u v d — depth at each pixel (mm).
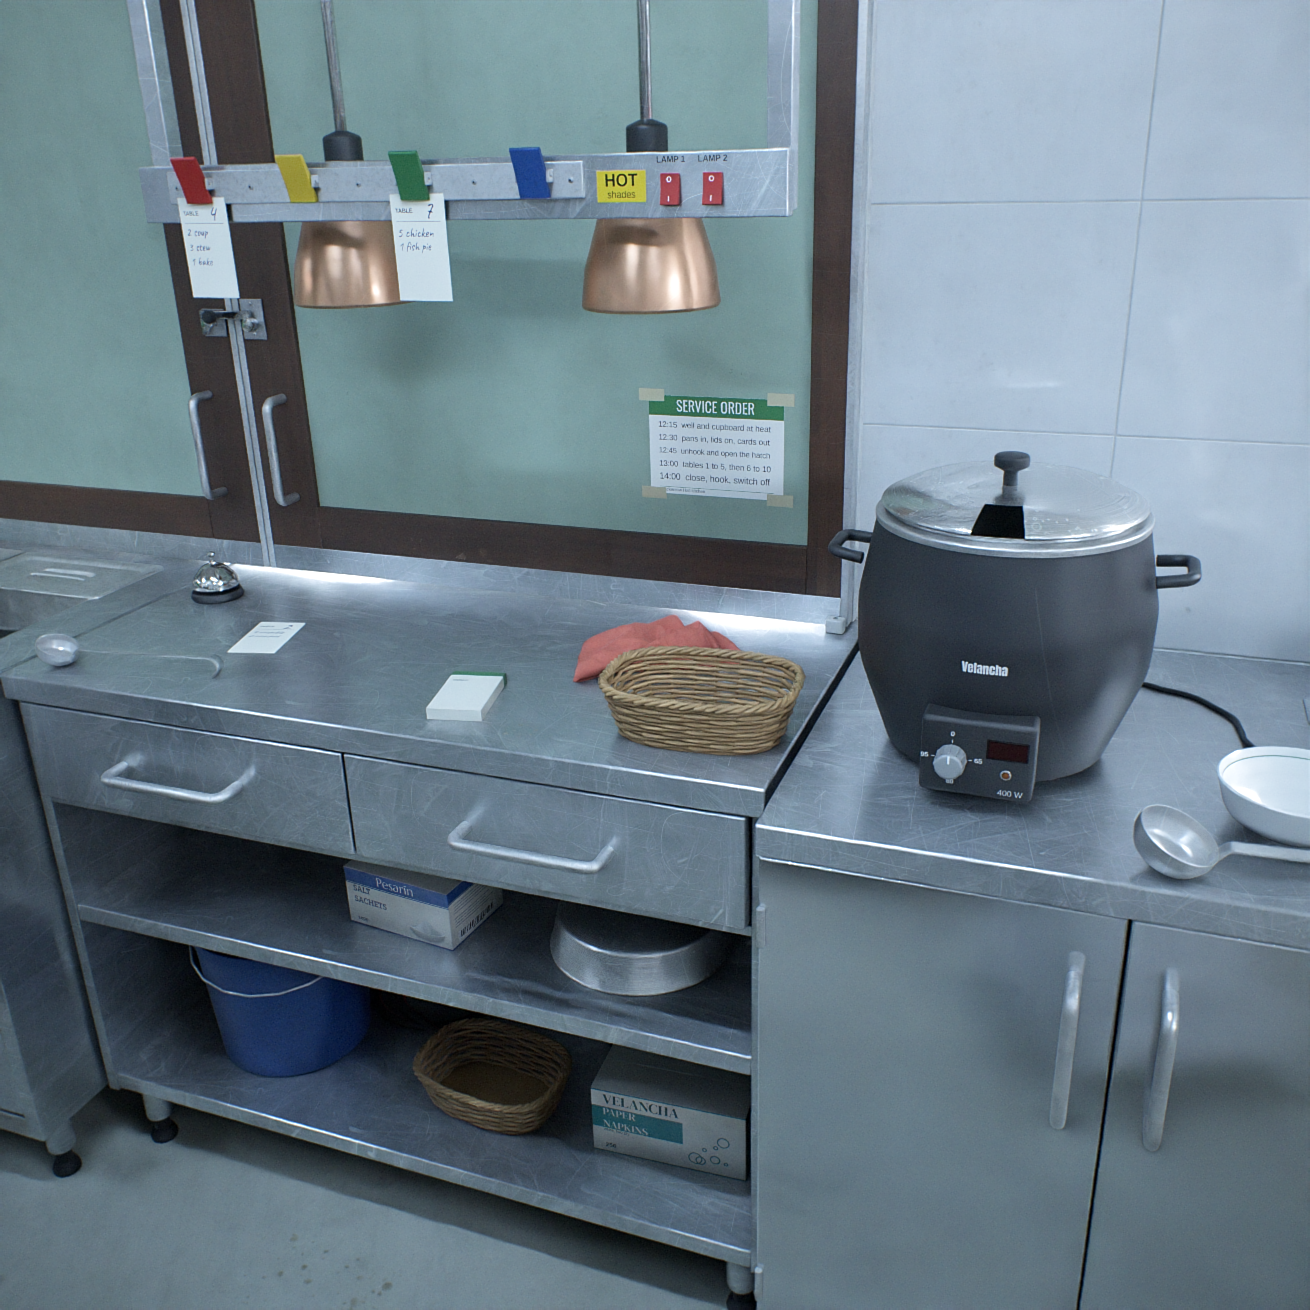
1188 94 1547
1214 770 1456
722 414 1862
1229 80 1526
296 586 2174
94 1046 2116
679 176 1405
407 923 1878
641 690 1658
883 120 1681
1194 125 1556
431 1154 1936
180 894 2022
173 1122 2223
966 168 1666
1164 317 1645
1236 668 1728
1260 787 1372
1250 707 1611
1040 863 1282
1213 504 1706
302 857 2117
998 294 1708
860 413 1812
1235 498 1694
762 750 1533
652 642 1744
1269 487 1674
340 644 1911
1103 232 1635
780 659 1609
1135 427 1707
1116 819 1359
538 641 1899
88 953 2041
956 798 1413
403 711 1676
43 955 1990
